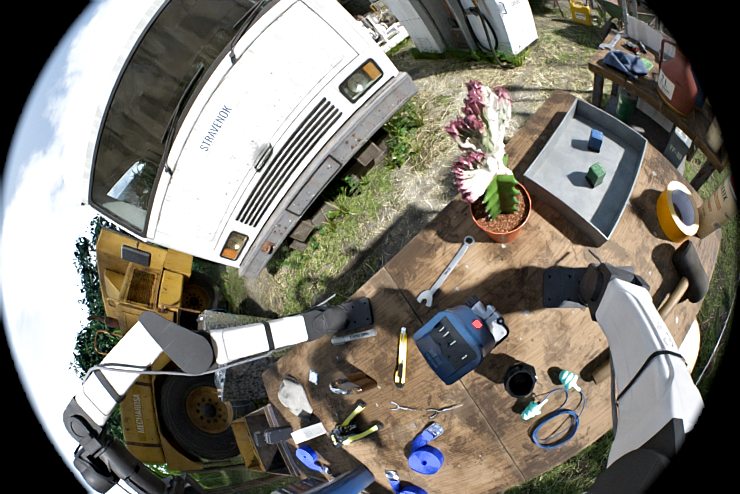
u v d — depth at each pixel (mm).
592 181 238
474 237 395
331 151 1350
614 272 126
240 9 1028
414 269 459
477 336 184
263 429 1187
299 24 681
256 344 311
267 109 995
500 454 213
